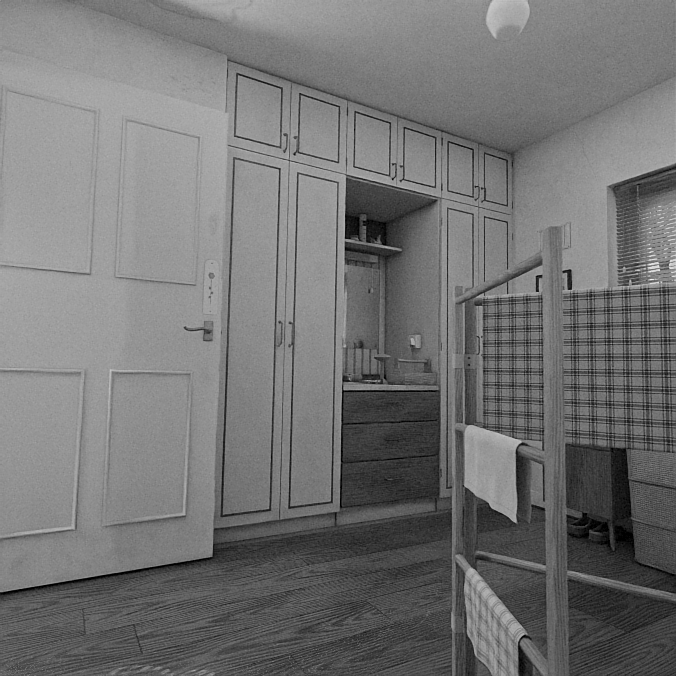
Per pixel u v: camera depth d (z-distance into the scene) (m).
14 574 1.827
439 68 2.543
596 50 2.385
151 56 2.291
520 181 3.413
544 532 2.650
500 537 2.551
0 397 1.834
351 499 2.704
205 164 2.258
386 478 2.820
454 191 3.196
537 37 2.301
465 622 1.281
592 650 1.513
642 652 1.509
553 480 0.757
